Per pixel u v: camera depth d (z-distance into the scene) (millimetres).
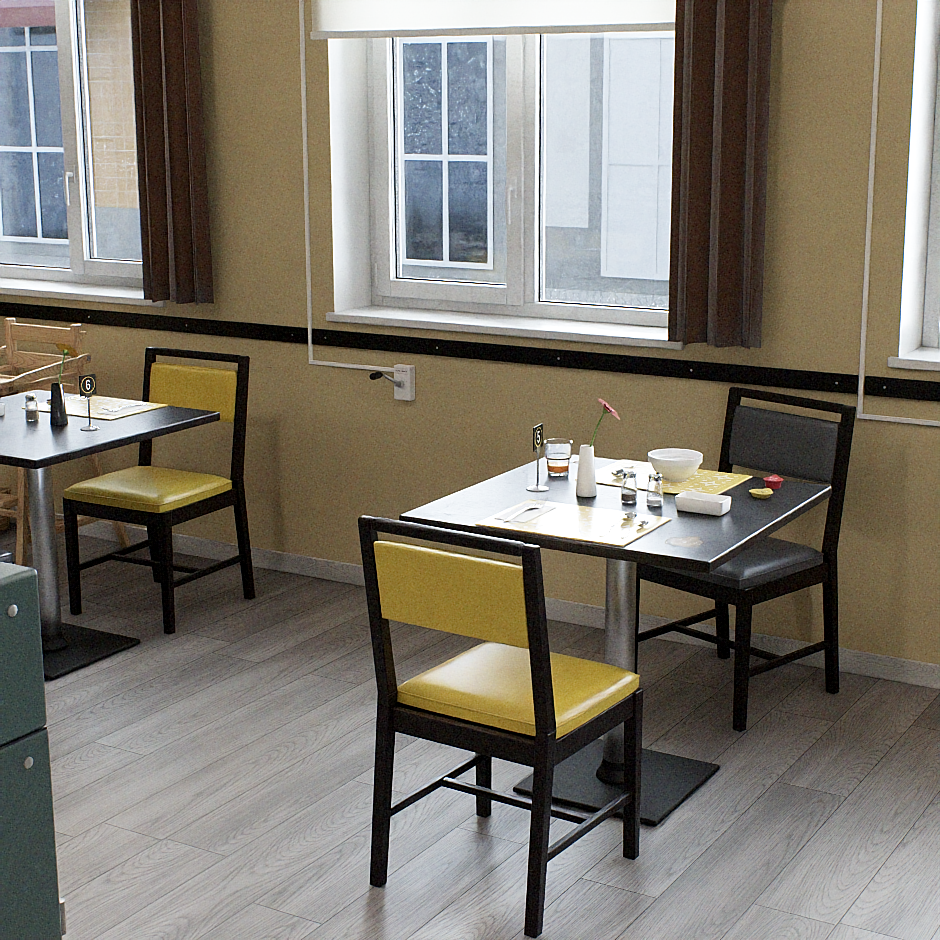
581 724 3534
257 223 5877
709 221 4894
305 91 5655
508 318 5606
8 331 6257
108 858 3845
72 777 4298
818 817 4040
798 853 3852
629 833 3808
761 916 3561
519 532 3791
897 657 4954
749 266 4844
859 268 4782
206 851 3877
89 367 6438
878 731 4575
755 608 5166
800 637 5106
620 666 4142
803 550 4687
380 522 3469
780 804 4115
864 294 4779
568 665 3752
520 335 5390
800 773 4299
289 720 4677
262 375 6001
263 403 6024
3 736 1206
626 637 4127
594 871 3769
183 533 6354
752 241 4797
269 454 6057
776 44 4779
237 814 4074
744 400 5048
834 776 4279
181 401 5725
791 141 4812
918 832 3957
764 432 4877
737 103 4765
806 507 4060
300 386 5921
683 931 3499
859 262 4778
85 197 6587
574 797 4119
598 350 5273
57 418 5006
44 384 5974
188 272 5950
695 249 4903
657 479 4001
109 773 4322
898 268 4723
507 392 5479
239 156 5860
